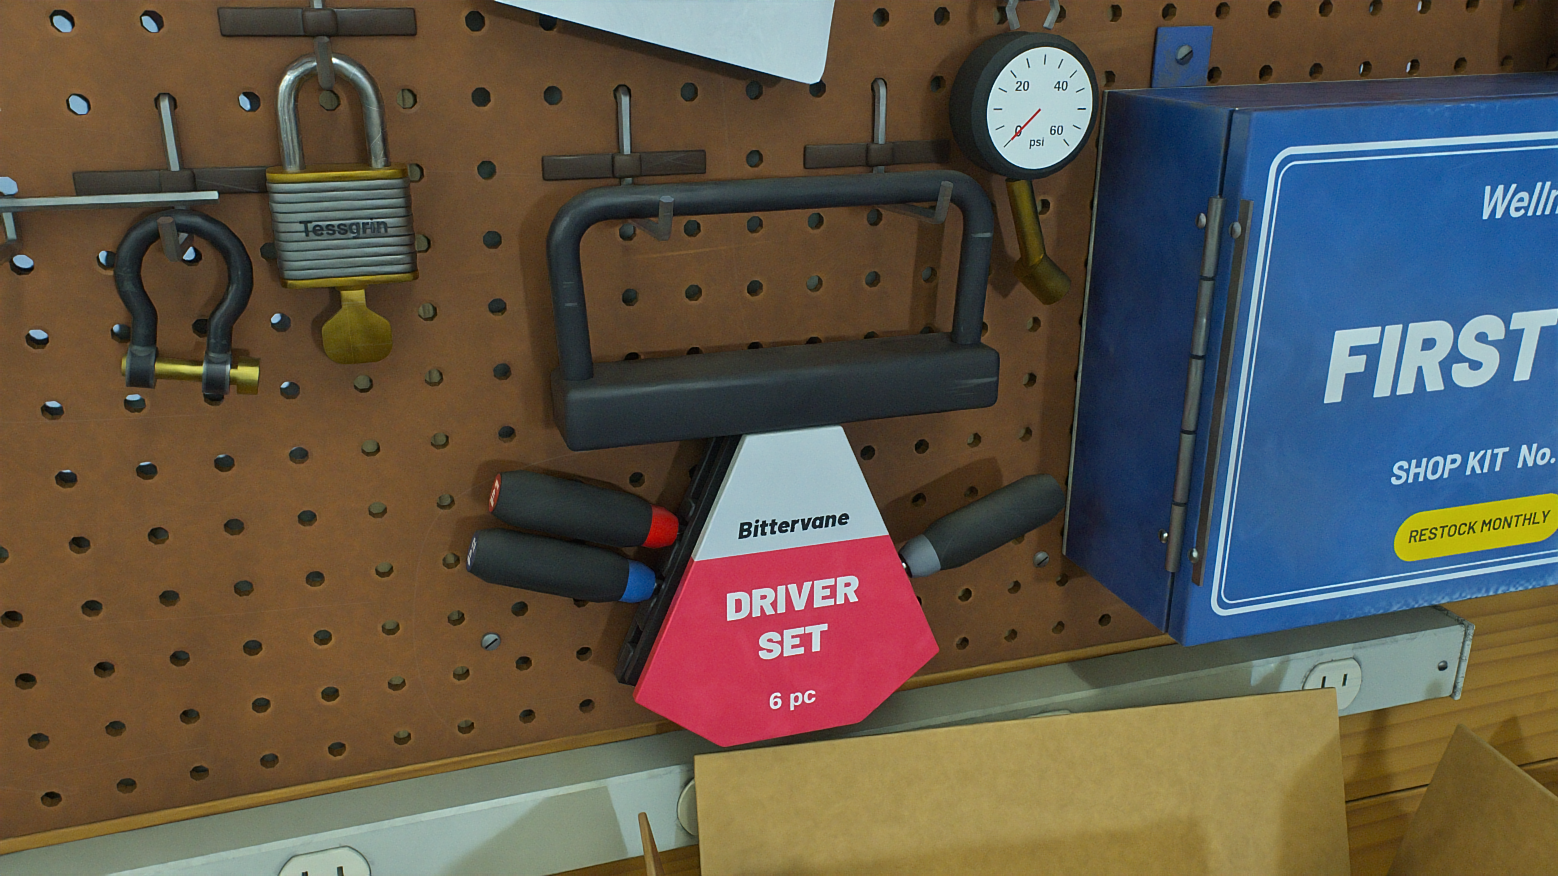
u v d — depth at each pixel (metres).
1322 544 0.522
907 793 0.545
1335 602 0.534
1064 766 0.558
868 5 0.488
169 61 0.423
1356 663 0.645
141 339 0.420
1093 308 0.553
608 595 0.498
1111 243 0.535
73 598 0.470
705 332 0.512
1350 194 0.469
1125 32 0.525
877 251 0.523
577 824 0.537
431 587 0.511
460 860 0.525
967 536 0.524
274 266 0.454
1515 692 0.734
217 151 0.436
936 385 0.495
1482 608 0.704
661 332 0.506
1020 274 0.516
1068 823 0.558
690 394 0.464
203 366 0.426
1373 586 0.538
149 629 0.482
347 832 0.506
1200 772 0.569
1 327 0.434
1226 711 0.572
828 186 0.468
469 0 0.445
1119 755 0.563
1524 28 0.585
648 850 0.467
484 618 0.523
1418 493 0.528
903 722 0.576
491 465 0.502
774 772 0.535
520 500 0.473
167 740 0.499
